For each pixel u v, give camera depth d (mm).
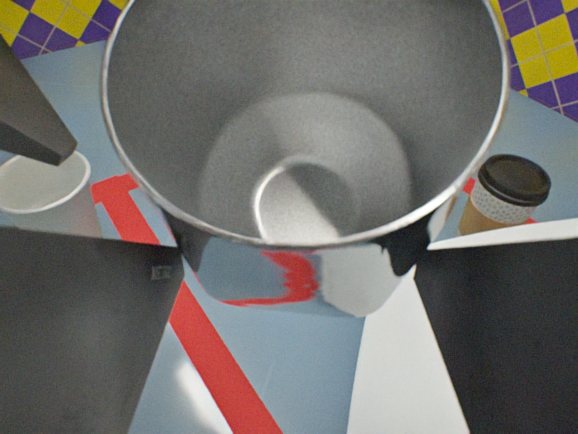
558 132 613
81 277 64
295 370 342
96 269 69
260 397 326
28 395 51
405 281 282
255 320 373
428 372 226
